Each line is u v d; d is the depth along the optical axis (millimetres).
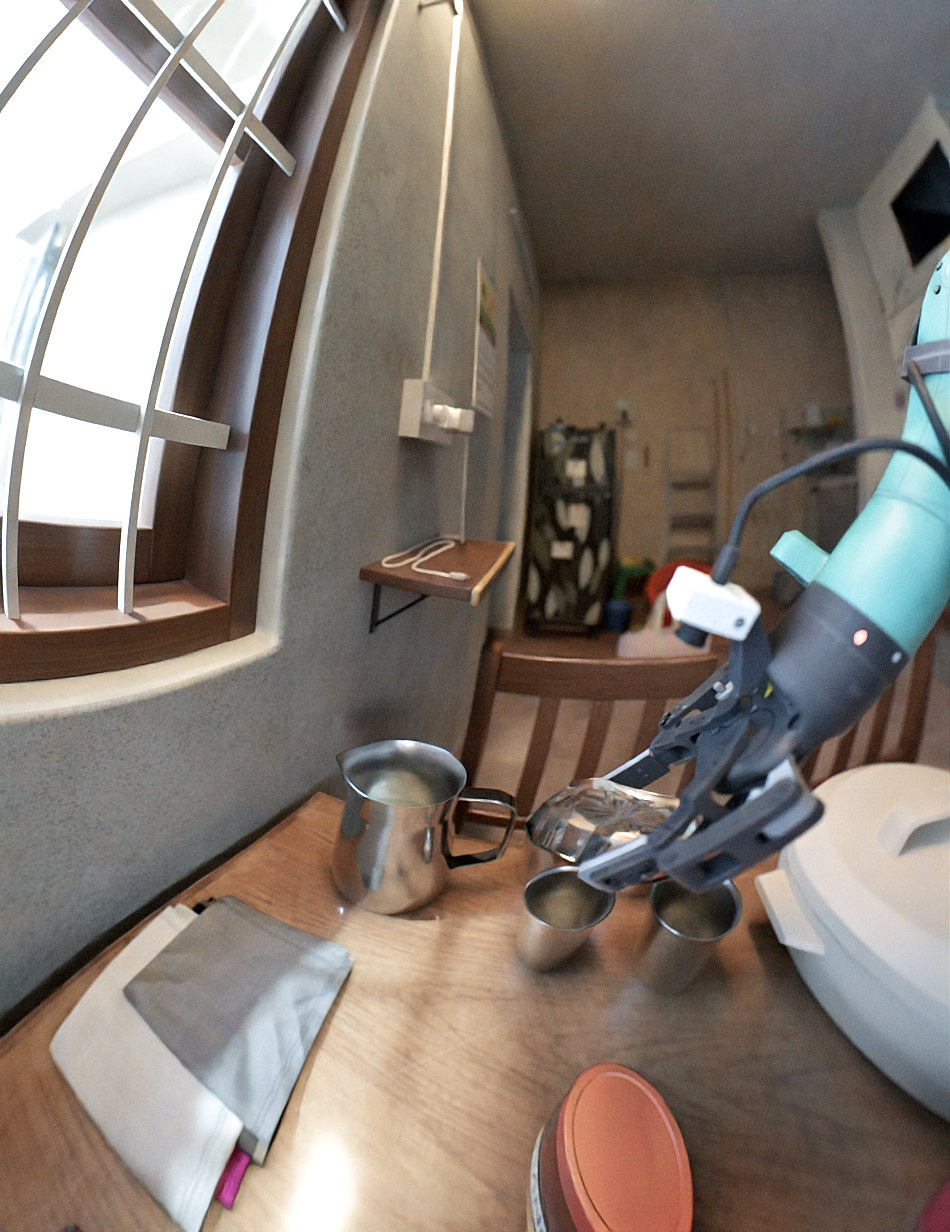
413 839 136
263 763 245
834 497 1868
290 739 294
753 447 2682
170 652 233
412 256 720
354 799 164
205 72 350
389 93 645
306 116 541
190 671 225
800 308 2878
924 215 1618
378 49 631
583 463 2514
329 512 439
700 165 2151
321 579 408
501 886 113
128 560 241
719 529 2552
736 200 2359
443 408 691
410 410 641
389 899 90
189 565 340
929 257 1186
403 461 648
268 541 371
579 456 2542
